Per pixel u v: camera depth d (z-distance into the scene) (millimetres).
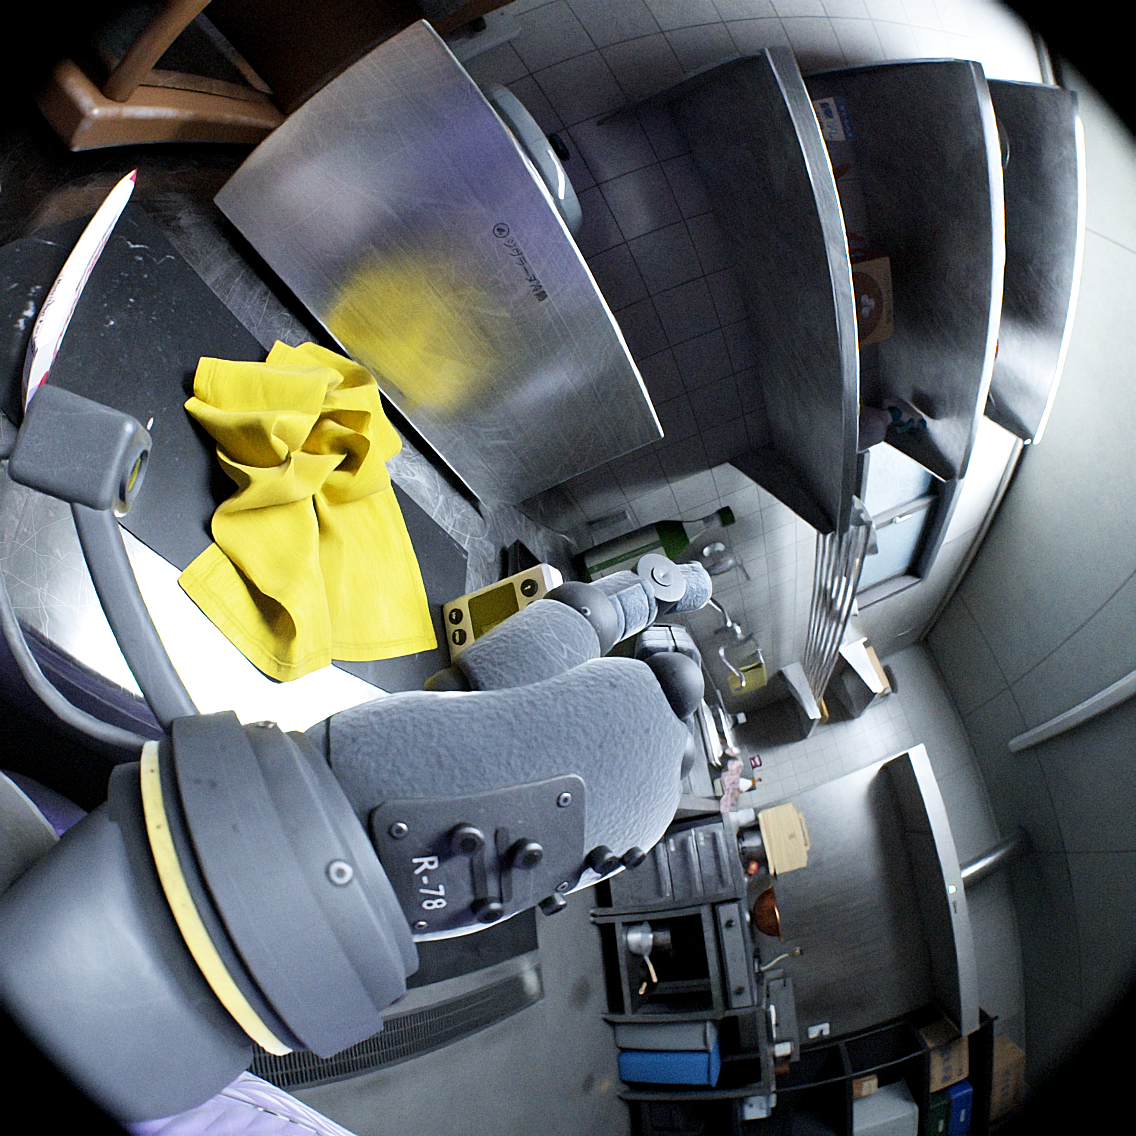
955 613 1499
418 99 125
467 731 65
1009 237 243
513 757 65
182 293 130
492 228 206
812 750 1979
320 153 138
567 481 825
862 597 1435
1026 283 267
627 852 77
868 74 150
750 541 1022
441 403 310
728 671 1713
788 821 1565
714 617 1313
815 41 158
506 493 395
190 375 138
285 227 171
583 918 1494
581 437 352
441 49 98
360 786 54
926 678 1796
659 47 222
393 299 235
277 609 160
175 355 128
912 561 1305
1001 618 1097
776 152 218
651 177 390
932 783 1162
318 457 196
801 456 631
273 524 169
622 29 201
